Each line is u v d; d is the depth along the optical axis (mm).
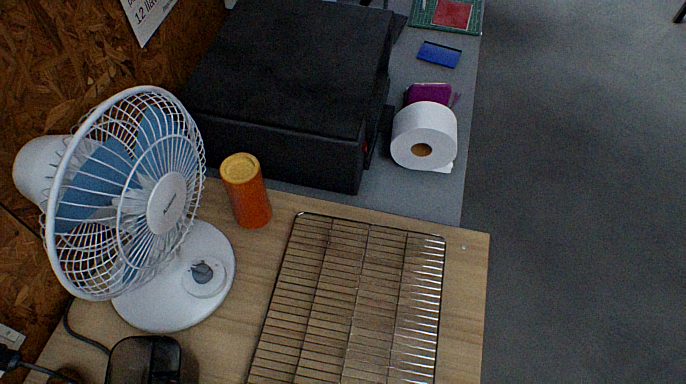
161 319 729
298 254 815
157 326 726
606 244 1729
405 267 803
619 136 2027
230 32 935
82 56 688
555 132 2038
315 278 790
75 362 711
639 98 2159
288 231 841
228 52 901
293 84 852
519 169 1923
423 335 737
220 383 695
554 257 1698
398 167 974
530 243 1730
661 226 1774
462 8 1276
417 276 793
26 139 618
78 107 701
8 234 619
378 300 739
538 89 2188
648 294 1620
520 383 1453
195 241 797
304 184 930
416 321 750
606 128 2053
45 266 698
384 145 1007
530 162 1944
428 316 754
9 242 624
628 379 1462
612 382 1456
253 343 728
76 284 777
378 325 745
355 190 907
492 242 1731
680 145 2001
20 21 574
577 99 2153
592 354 1504
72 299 762
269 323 746
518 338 1531
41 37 610
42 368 577
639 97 2162
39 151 539
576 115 2096
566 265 1680
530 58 2311
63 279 475
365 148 837
